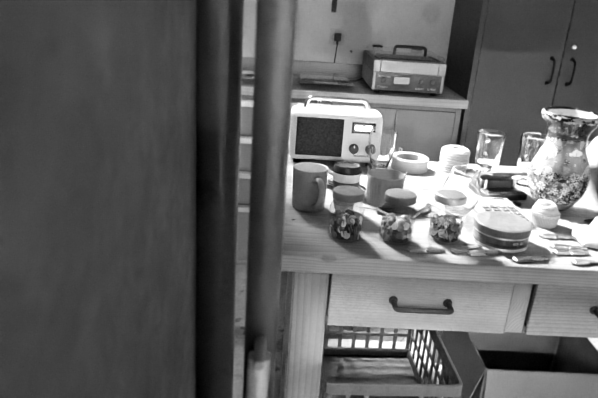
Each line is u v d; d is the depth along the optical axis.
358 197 1.129
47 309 0.226
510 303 1.171
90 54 0.259
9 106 0.186
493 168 1.737
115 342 0.327
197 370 0.682
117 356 0.333
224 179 0.599
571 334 1.188
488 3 2.505
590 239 1.211
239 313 2.487
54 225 0.228
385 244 1.163
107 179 0.295
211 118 0.577
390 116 2.670
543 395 1.445
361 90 2.674
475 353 1.503
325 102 2.633
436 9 2.941
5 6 0.180
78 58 0.244
